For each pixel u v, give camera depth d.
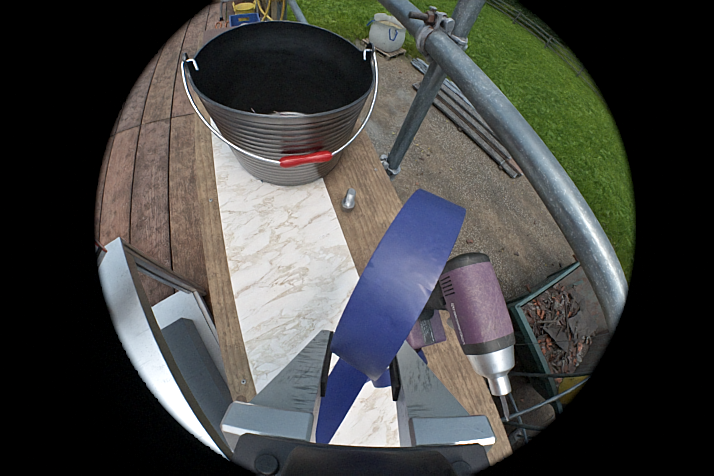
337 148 0.479
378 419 0.376
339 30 7.327
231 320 0.395
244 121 0.331
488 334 0.226
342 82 0.533
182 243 1.162
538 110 8.170
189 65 0.331
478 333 0.230
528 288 3.543
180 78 1.674
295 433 0.064
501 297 0.246
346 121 0.404
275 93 0.577
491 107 0.343
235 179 0.515
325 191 0.554
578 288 4.389
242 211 0.486
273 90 0.569
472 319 0.237
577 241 0.273
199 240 1.191
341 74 0.523
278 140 0.371
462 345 0.250
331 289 0.458
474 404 0.418
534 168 0.306
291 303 0.431
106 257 0.489
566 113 8.948
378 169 0.622
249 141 0.379
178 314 0.897
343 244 0.505
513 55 10.433
